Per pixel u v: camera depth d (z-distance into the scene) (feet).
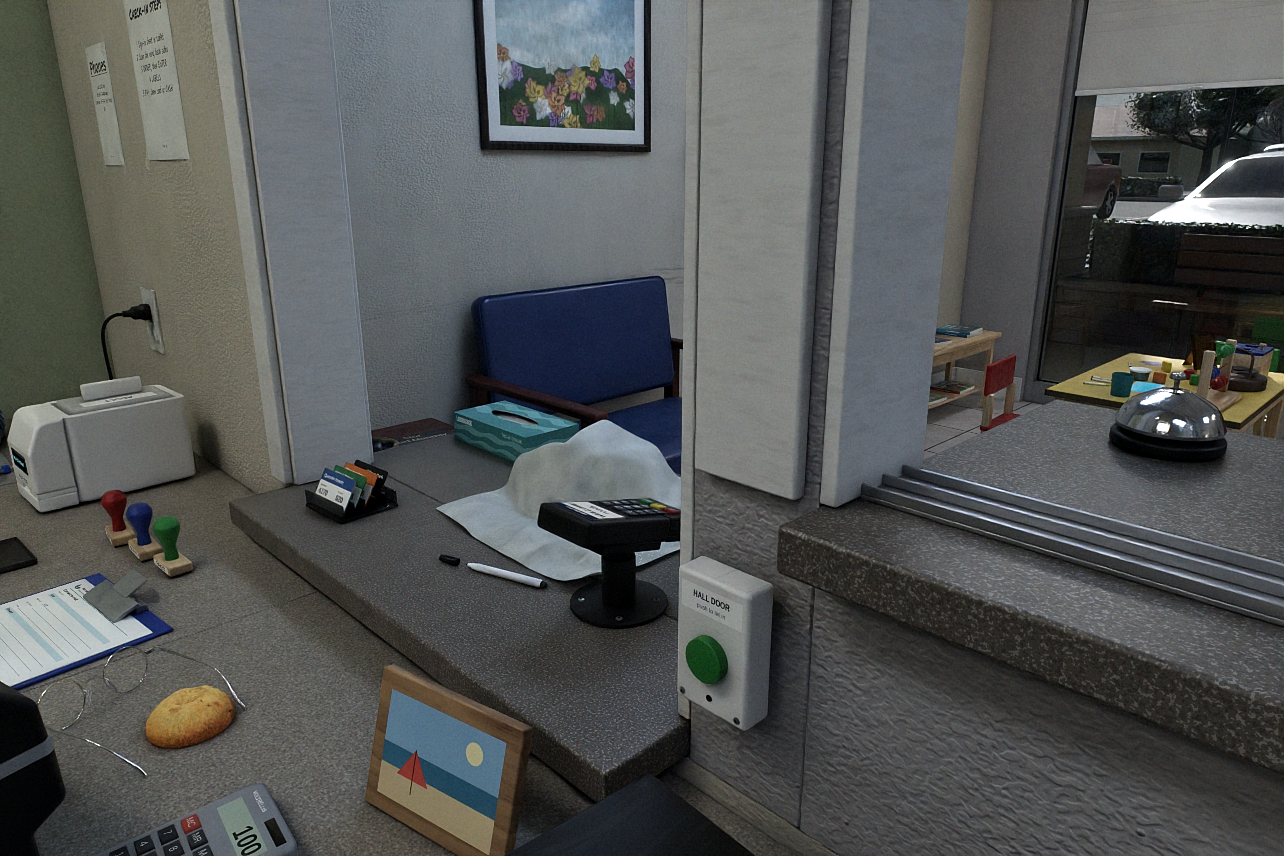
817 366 1.913
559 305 9.056
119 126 5.242
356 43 7.352
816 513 1.937
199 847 2.211
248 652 3.201
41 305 6.173
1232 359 9.635
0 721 2.011
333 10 7.163
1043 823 1.742
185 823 2.281
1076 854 1.704
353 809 2.418
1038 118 14.663
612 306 9.565
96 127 5.602
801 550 1.840
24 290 6.085
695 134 2.024
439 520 3.899
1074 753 1.665
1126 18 13.505
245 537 4.196
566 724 2.470
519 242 8.951
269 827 2.264
